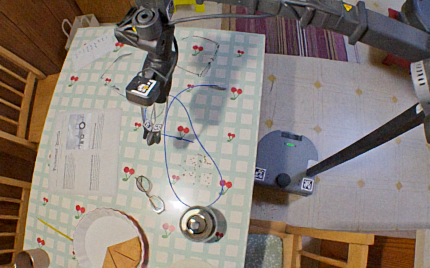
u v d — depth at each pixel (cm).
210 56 92.2
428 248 58.1
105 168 82.2
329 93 168.9
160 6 38.6
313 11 36.8
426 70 28.2
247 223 77.7
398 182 152.4
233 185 80.7
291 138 150.3
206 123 85.8
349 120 163.9
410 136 160.4
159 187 80.8
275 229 109.0
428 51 35.3
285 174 138.3
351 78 171.8
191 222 66.8
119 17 180.7
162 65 48.8
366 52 177.7
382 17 36.7
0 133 94.9
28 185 101.2
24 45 122.7
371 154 157.8
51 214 78.4
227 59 91.8
